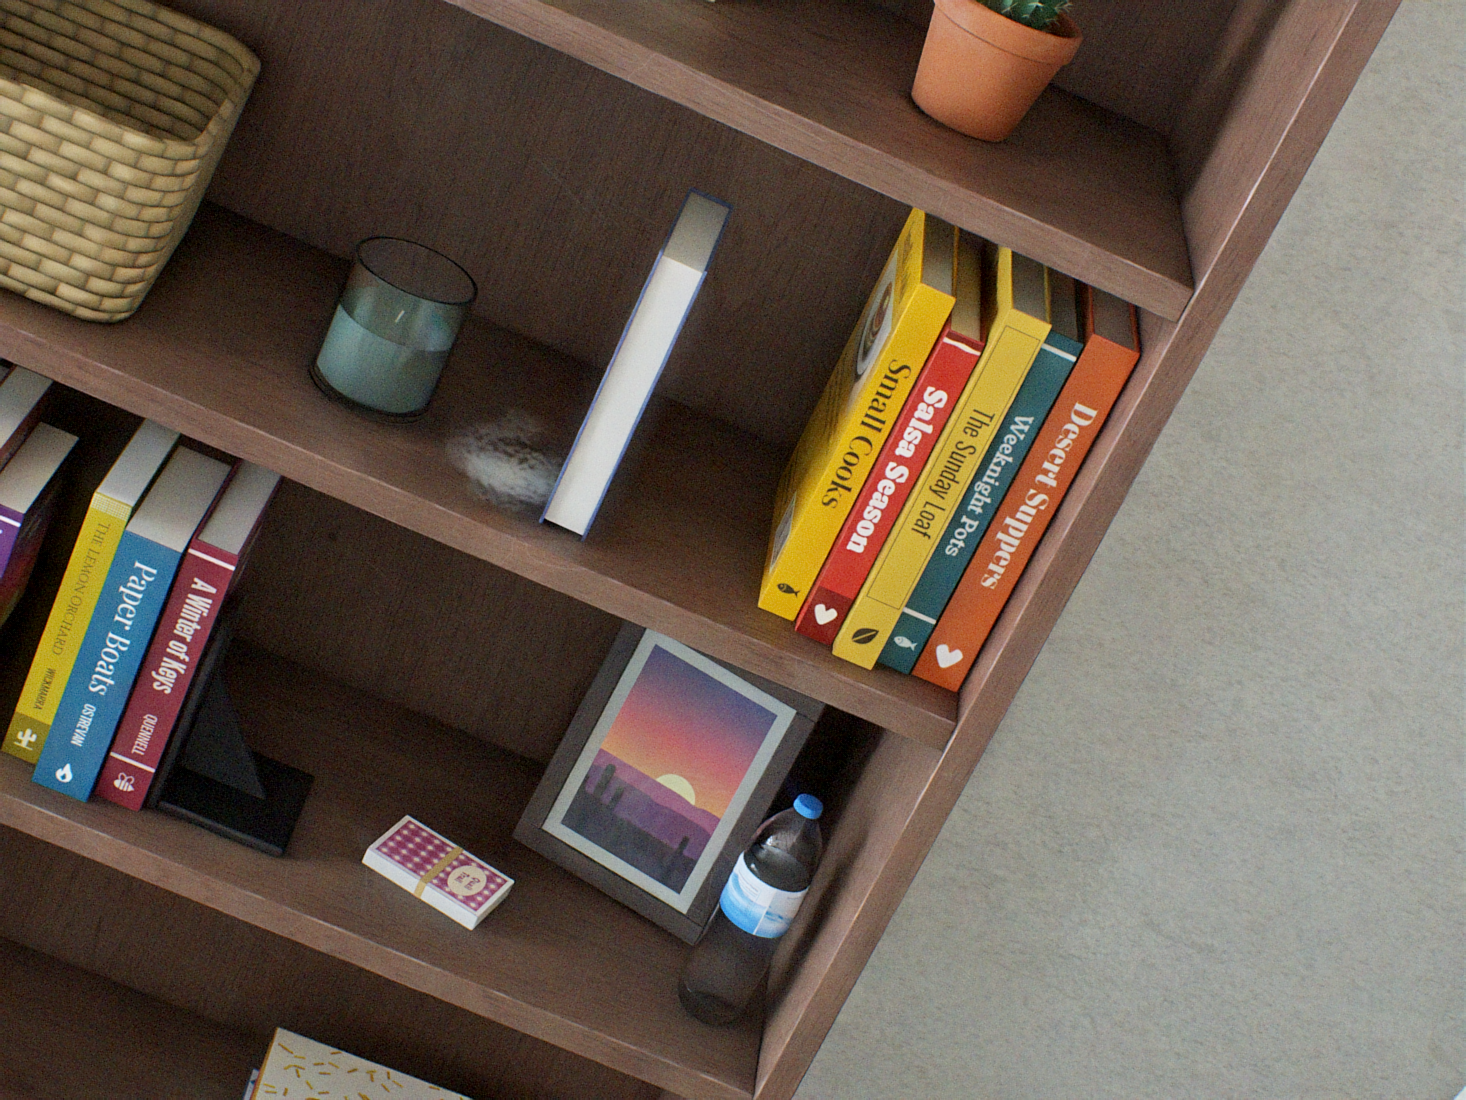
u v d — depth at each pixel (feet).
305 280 6.163
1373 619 6.603
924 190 5.177
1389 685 6.675
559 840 6.510
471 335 6.273
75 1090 6.864
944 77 5.407
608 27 5.114
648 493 5.968
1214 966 7.057
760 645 5.616
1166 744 6.793
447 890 6.199
